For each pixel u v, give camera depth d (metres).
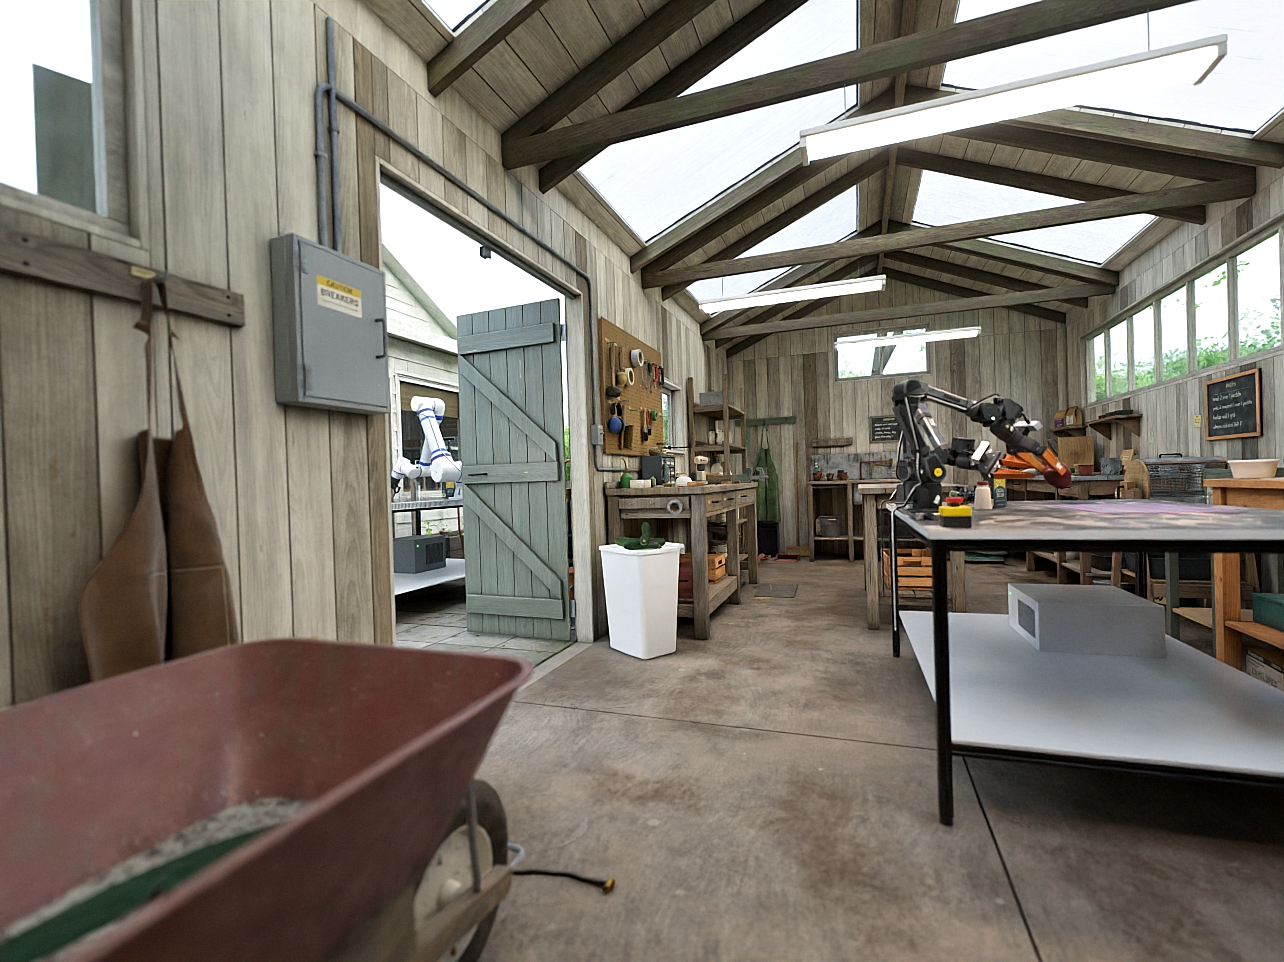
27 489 1.083
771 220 4.434
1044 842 1.433
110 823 0.772
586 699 2.479
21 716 0.741
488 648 3.317
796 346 6.852
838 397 6.703
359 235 1.835
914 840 1.457
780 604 4.204
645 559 2.963
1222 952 1.093
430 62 2.147
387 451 1.919
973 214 4.746
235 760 0.923
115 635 1.093
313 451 1.658
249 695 0.976
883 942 1.143
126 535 1.121
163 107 1.317
